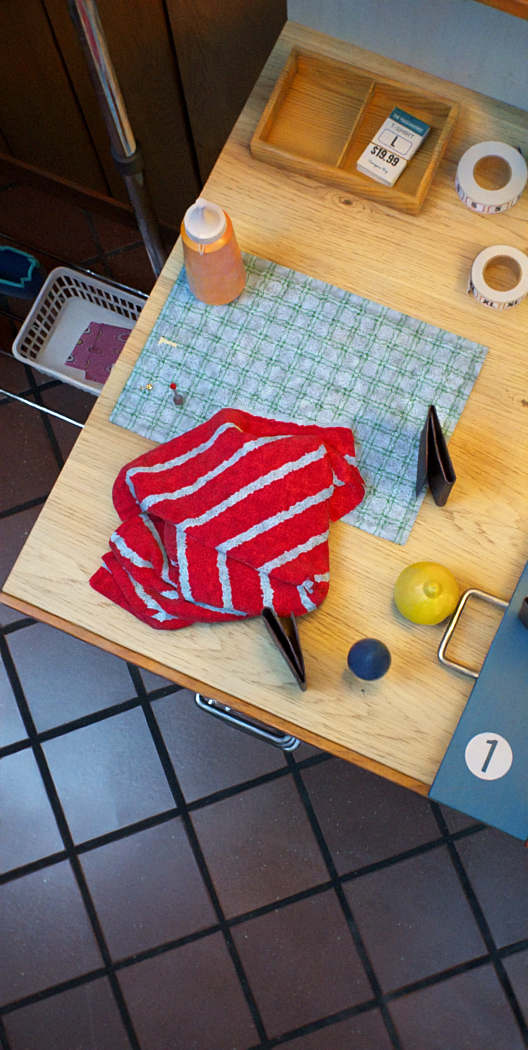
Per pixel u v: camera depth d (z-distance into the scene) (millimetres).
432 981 2092
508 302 1359
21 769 2186
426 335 1372
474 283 1362
